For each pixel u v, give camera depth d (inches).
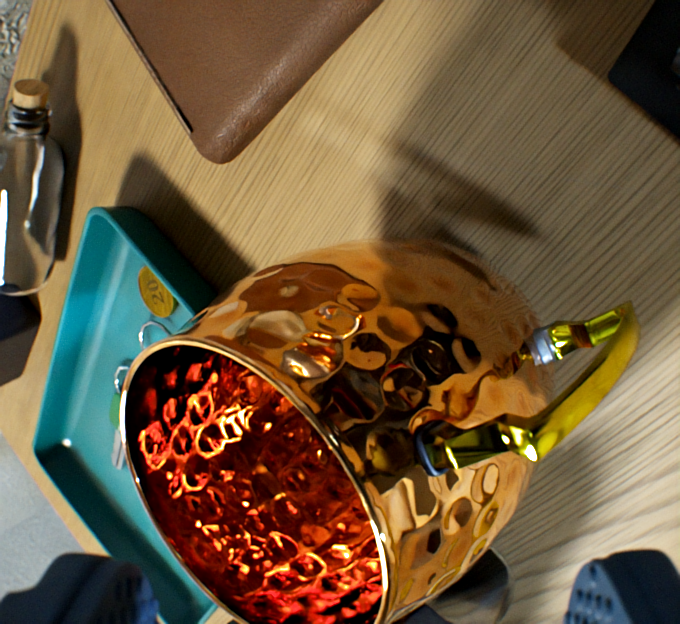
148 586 4.32
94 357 15.07
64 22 12.37
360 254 7.33
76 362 15.20
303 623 7.57
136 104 11.87
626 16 6.93
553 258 8.40
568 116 7.71
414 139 8.99
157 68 10.26
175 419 8.40
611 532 9.08
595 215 7.91
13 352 16.42
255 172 10.76
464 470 6.35
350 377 6.15
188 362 8.38
